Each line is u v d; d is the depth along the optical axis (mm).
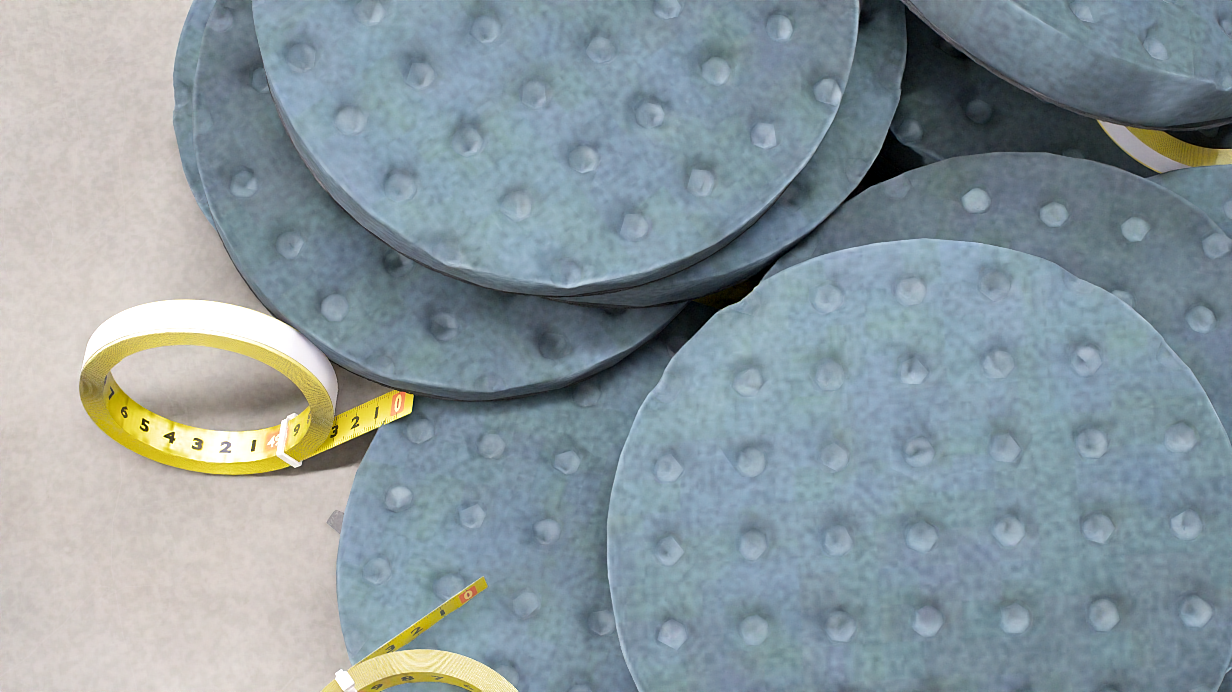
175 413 813
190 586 790
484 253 691
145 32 870
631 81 706
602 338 752
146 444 789
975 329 693
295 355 747
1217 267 720
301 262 747
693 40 712
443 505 757
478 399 766
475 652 735
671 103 708
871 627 675
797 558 684
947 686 667
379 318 745
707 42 713
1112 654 660
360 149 694
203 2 831
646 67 707
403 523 755
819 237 747
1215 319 719
